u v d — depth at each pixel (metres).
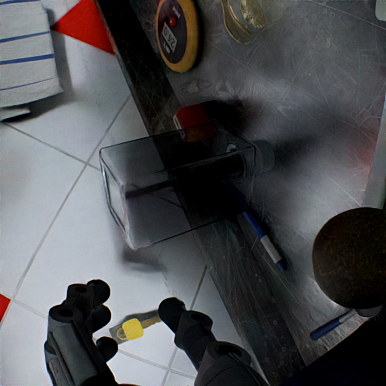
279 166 0.347
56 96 0.475
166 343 0.382
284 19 0.277
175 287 0.415
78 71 0.505
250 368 0.128
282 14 0.277
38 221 0.395
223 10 0.320
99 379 0.112
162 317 0.193
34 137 0.439
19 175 0.410
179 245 0.440
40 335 0.341
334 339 0.335
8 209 0.387
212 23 0.374
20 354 0.323
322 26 0.245
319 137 0.286
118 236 0.420
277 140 0.338
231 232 0.445
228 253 0.431
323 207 0.305
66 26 0.538
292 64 0.288
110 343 0.199
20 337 0.332
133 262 0.412
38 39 0.413
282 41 0.289
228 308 0.410
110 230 0.420
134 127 0.493
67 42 0.523
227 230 0.445
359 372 0.201
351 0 0.212
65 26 0.537
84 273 0.388
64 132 0.455
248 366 0.130
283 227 0.369
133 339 0.354
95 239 0.409
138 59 0.522
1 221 0.378
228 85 0.385
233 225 0.450
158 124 0.481
